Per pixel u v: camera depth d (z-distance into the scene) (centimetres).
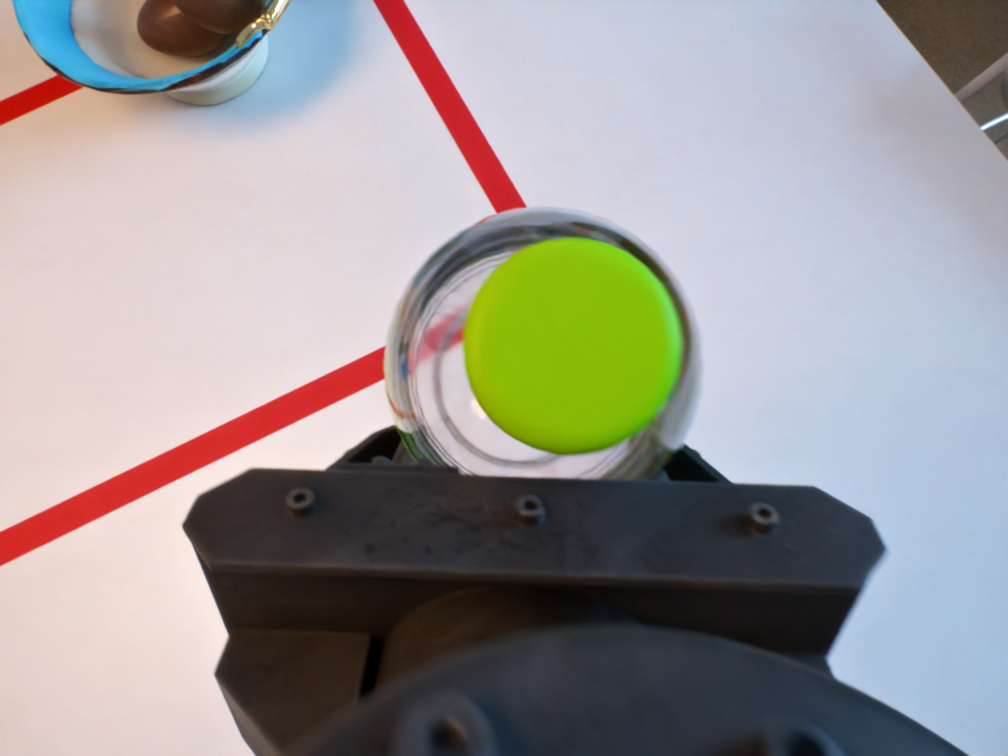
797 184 59.5
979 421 53.6
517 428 8.8
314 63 64.9
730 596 11.9
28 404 57.6
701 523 11.2
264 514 11.3
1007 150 148.6
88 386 57.7
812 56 62.6
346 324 58.1
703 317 56.8
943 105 60.7
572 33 64.4
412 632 12.2
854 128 60.6
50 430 56.9
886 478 52.9
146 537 54.3
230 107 64.1
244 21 57.3
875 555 10.7
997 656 49.4
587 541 10.9
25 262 61.0
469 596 12.1
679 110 61.8
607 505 11.5
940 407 54.0
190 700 51.1
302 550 10.7
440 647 11.5
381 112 63.2
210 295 59.3
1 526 55.1
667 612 12.3
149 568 53.7
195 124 63.8
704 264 58.0
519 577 10.4
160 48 60.7
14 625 53.1
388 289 58.7
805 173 59.7
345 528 11.1
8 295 60.2
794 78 62.1
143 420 56.8
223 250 60.4
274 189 61.7
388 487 11.8
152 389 57.4
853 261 57.4
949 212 58.2
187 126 63.8
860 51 62.5
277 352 57.7
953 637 49.8
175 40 59.8
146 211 61.7
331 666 12.6
